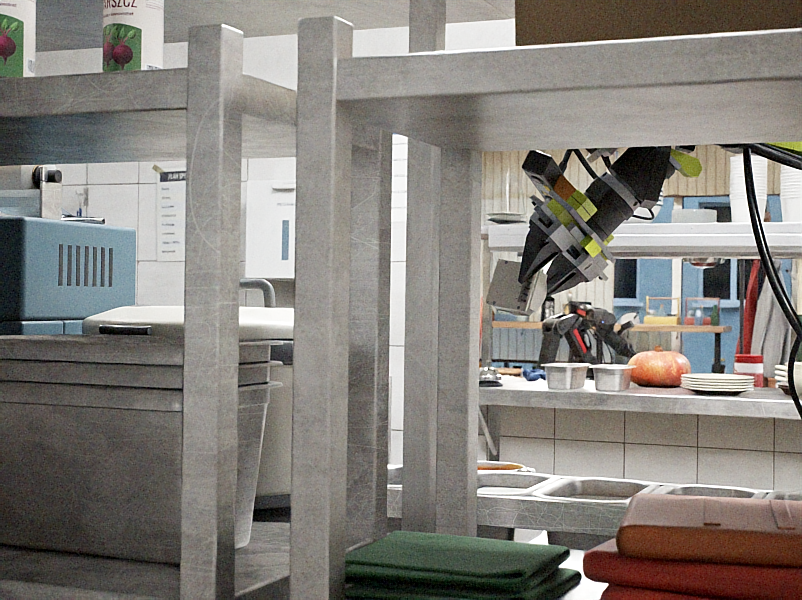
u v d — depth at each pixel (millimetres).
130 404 1101
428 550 1043
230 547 989
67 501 1141
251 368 1156
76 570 1081
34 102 1036
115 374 1107
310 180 941
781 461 3466
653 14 900
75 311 1918
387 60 921
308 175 941
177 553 1099
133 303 2070
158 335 1671
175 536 1098
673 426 3574
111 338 1279
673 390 3588
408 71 915
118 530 1122
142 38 1186
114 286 2017
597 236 1521
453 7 1509
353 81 931
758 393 3522
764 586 887
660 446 3587
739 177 3498
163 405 1087
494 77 891
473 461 1224
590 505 1270
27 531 1164
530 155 1529
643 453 3605
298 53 946
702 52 838
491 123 1037
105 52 1193
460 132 1095
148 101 995
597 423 3654
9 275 1805
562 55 873
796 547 889
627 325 5075
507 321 8972
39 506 1155
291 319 1734
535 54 880
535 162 1525
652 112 965
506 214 3757
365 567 984
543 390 3519
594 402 3464
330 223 935
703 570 908
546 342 5025
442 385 1217
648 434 3600
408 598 965
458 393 1211
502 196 9248
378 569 978
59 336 1287
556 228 1490
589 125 1040
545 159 1521
